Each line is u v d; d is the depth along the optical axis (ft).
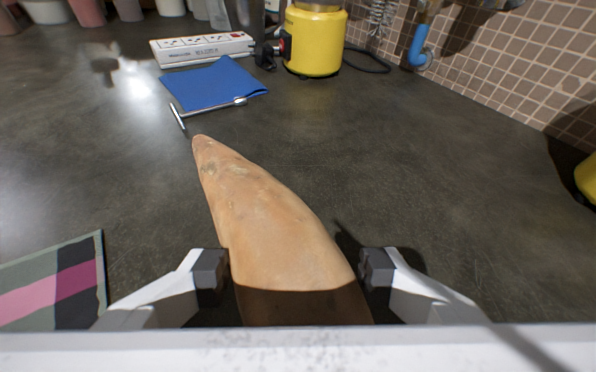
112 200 0.817
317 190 0.905
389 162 1.043
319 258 0.309
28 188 0.831
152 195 0.842
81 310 0.576
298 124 1.205
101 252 0.678
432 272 0.707
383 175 0.984
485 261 0.742
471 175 1.016
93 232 0.719
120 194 0.837
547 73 1.208
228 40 1.728
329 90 1.487
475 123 1.316
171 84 1.380
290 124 1.201
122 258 0.681
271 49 1.593
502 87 1.379
